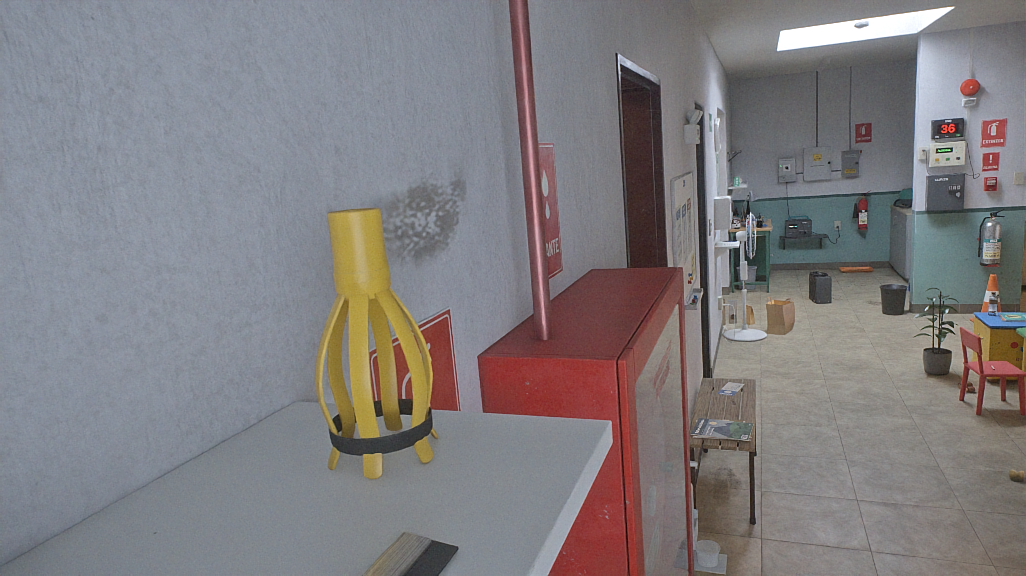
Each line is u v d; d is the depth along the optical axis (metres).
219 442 0.492
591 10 1.603
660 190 2.740
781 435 4.153
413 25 0.776
